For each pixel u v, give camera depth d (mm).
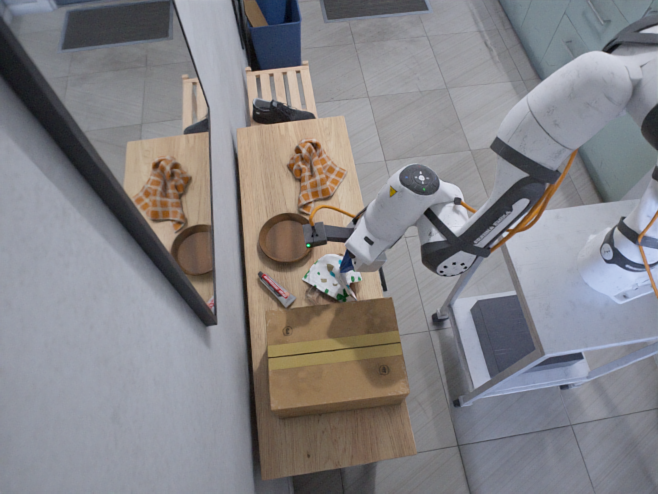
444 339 1868
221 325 816
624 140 1899
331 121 1363
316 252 1159
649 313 1060
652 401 1748
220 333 797
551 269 1114
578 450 1669
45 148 304
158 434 438
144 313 447
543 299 1078
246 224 1198
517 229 739
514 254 1134
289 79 2024
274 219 1184
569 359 1508
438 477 1631
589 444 1678
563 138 628
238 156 1304
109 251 385
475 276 2000
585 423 1712
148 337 449
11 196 260
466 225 746
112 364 361
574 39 2126
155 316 478
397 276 2001
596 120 602
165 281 528
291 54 2457
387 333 914
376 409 982
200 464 563
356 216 886
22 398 245
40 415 258
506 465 1648
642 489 1605
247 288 1115
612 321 1051
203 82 974
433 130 2389
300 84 2548
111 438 341
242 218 1208
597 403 1747
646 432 1695
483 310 1589
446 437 1694
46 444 260
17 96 278
